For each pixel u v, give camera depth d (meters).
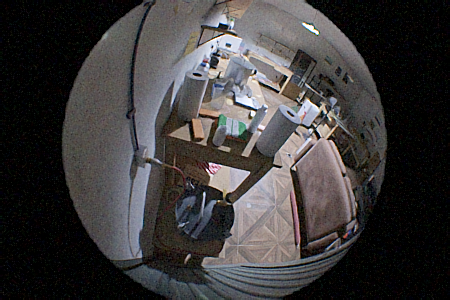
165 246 0.576
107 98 0.153
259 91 1.258
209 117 0.752
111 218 0.204
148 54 0.228
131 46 0.150
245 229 1.238
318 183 1.346
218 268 0.754
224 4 0.712
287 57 3.379
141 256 0.419
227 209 0.589
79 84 0.064
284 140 0.628
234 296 0.178
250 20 2.810
